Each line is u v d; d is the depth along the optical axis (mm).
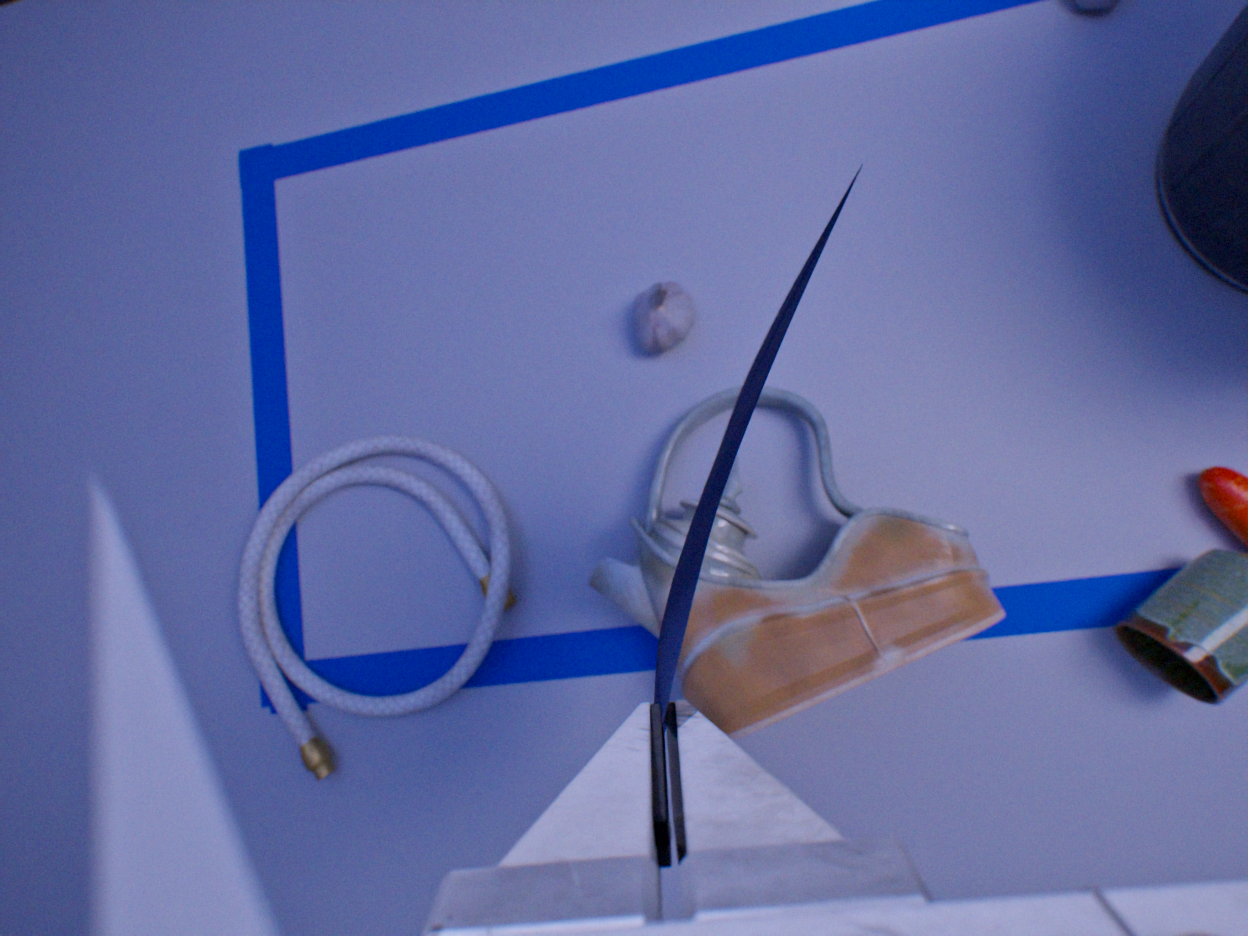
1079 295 540
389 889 575
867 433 555
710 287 592
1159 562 507
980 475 536
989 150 566
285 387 652
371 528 619
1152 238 536
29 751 651
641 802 94
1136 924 55
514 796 567
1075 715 504
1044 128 561
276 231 675
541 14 655
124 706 639
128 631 648
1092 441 525
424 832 576
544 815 94
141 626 647
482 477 590
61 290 712
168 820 617
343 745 598
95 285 705
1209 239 491
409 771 585
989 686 517
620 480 585
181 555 649
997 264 554
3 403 706
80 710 647
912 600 445
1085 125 555
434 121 660
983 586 456
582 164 628
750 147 602
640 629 566
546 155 635
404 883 574
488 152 646
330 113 682
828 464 518
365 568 615
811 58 603
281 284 667
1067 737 503
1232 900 56
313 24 699
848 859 74
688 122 615
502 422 610
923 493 542
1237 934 53
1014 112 566
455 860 569
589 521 585
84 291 706
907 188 574
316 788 597
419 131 661
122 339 691
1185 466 512
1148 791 491
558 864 79
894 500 545
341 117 679
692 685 473
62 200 726
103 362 691
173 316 684
